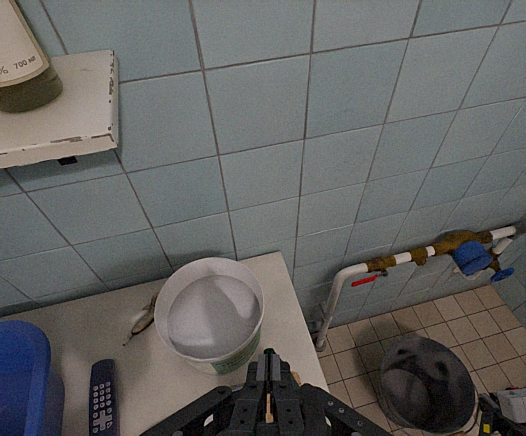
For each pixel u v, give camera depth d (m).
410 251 0.959
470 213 0.983
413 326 1.466
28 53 0.300
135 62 0.430
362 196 0.784
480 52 0.553
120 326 0.740
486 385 1.317
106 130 0.310
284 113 0.548
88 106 0.334
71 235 0.637
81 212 0.600
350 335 1.449
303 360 0.687
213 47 0.440
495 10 0.502
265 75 0.489
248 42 0.446
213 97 0.494
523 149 0.801
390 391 1.309
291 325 0.732
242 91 0.499
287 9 0.427
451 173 0.801
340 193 0.750
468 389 1.097
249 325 0.625
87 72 0.375
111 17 0.386
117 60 0.418
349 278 1.119
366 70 0.525
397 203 0.841
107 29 0.394
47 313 0.763
